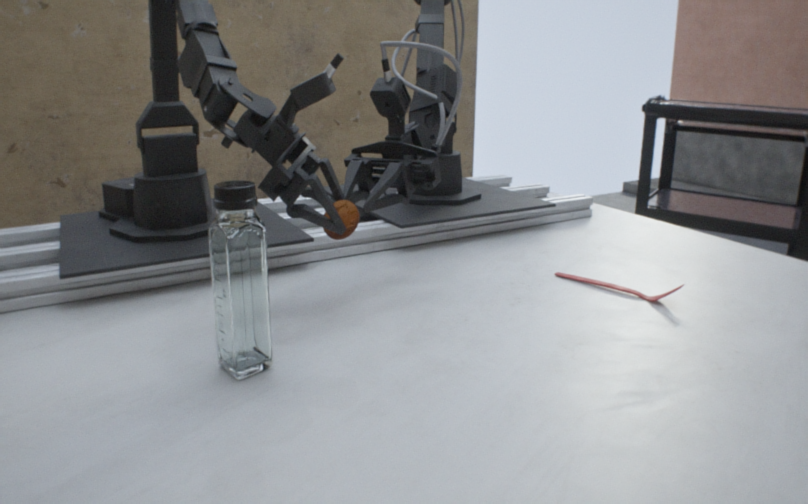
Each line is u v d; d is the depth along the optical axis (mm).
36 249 887
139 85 3286
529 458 487
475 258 1007
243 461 480
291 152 789
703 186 7068
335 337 709
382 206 784
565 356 664
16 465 462
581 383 605
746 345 686
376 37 3990
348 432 523
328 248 994
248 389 590
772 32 6112
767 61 6204
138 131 929
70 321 738
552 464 479
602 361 651
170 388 588
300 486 452
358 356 663
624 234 1166
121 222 983
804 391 581
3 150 2997
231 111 725
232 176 3693
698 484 450
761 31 6215
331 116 3952
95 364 631
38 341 681
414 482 459
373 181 857
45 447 487
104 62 3162
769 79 6212
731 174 6736
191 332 715
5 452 477
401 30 4077
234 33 3497
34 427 514
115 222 1022
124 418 534
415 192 1210
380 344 692
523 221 1199
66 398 563
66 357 645
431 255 1021
